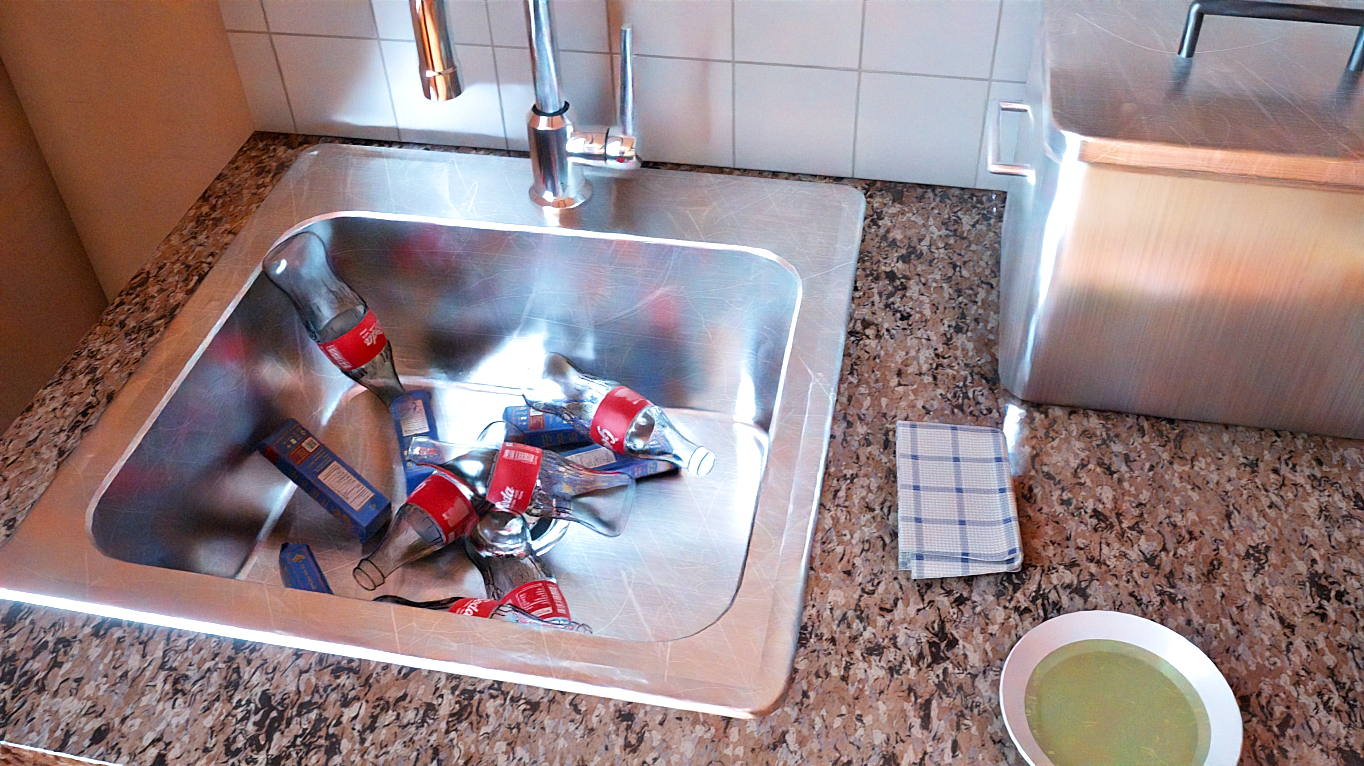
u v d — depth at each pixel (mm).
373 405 1089
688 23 955
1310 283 712
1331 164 659
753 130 1010
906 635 690
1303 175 667
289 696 673
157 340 895
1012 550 707
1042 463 782
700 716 657
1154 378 783
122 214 1230
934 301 903
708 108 1004
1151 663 664
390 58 1030
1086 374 792
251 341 952
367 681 679
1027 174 773
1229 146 667
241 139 1134
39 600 724
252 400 958
